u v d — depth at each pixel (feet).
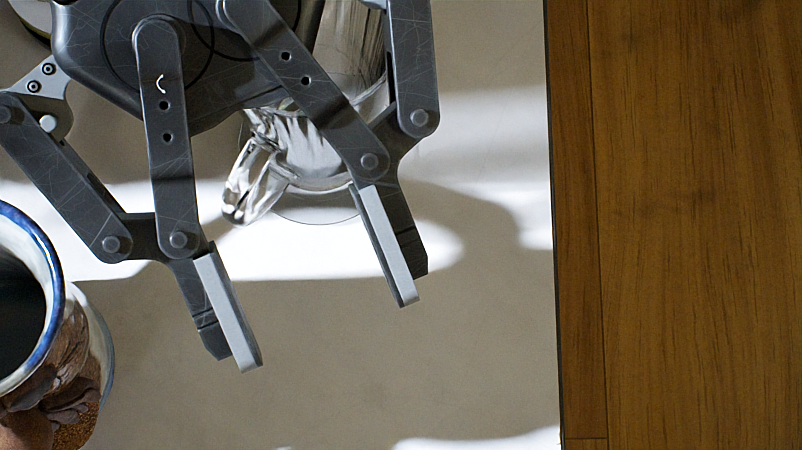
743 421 4.804
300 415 2.356
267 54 1.620
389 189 1.684
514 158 2.461
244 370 1.686
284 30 1.618
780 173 5.008
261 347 2.383
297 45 1.622
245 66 1.639
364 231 2.430
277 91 1.649
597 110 5.062
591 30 5.132
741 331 4.876
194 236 1.654
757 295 4.906
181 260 1.672
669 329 4.878
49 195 1.633
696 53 5.113
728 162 5.017
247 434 2.349
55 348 2.063
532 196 2.445
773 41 5.124
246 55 1.638
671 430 4.797
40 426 2.088
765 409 4.814
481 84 2.492
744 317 4.888
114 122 2.475
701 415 4.809
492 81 2.494
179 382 2.369
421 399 2.363
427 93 1.658
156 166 1.624
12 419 2.057
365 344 2.384
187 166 1.627
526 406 2.361
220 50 1.634
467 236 2.428
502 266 2.416
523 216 2.437
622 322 4.883
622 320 4.885
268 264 2.416
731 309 4.894
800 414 4.810
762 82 5.087
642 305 4.897
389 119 1.674
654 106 5.065
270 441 2.346
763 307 4.896
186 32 1.628
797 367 4.848
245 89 1.642
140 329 2.390
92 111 2.479
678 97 5.074
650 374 4.841
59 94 1.645
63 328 2.088
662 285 4.914
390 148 1.678
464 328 2.391
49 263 1.977
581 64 5.102
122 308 2.398
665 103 5.068
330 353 2.381
